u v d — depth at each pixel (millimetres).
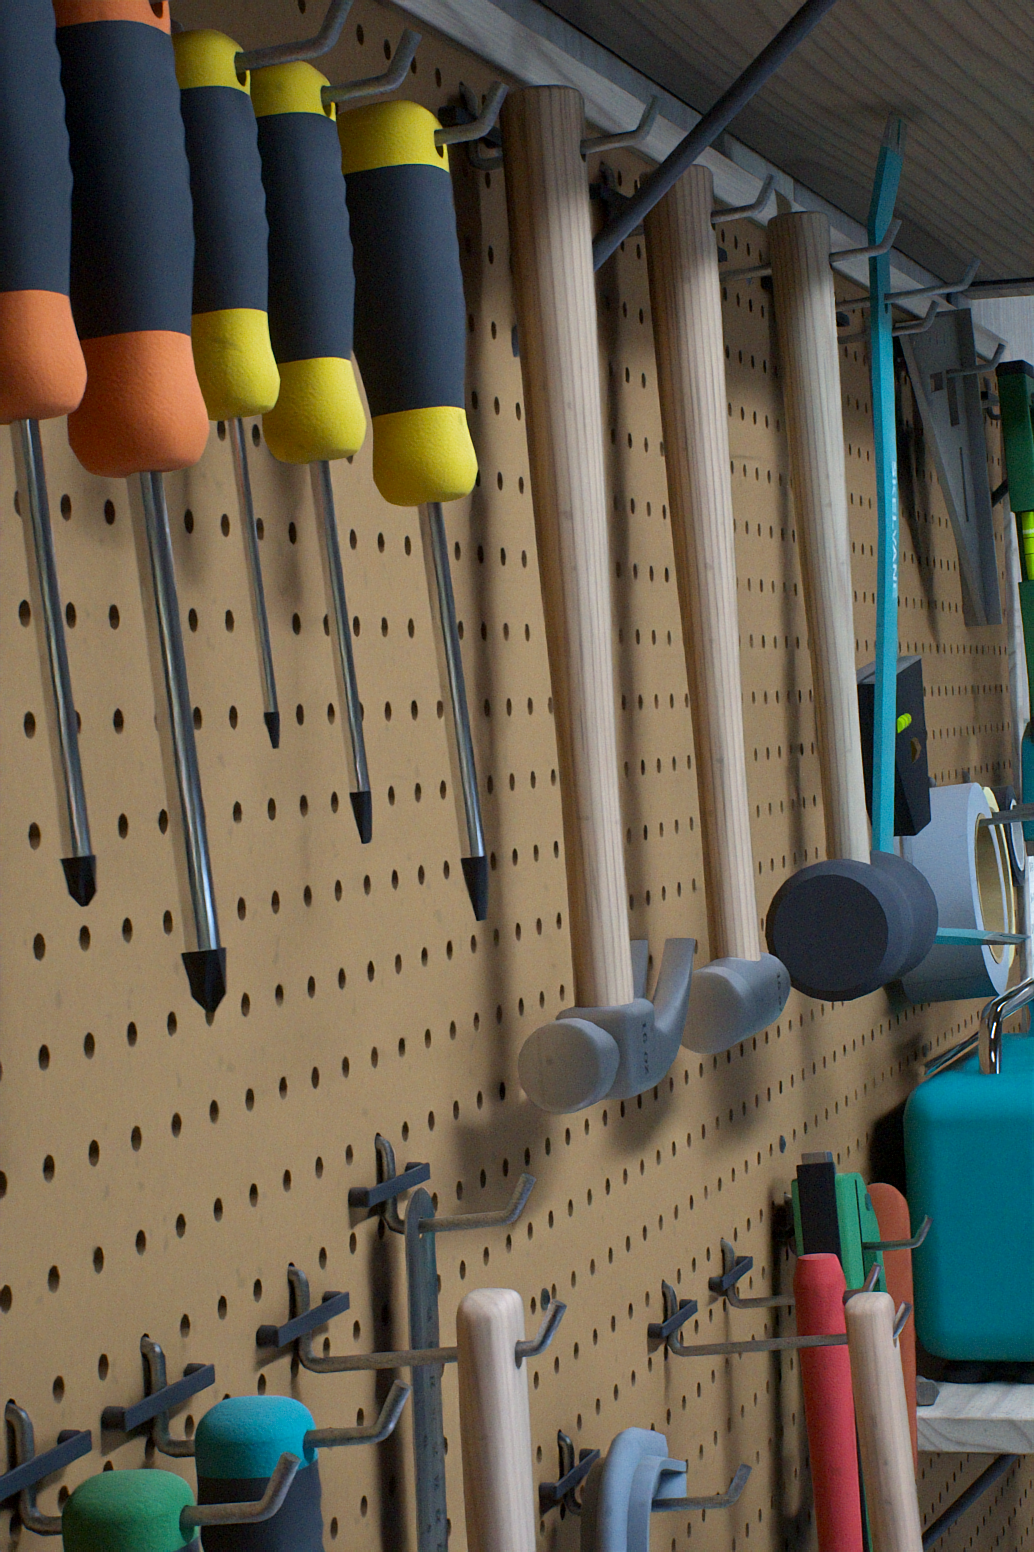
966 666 2078
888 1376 1262
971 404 1934
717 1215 1390
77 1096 778
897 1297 1580
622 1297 1240
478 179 1110
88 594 793
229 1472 790
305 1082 924
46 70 671
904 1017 1828
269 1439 789
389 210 899
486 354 1112
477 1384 880
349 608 972
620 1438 1139
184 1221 838
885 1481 1261
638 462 1304
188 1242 840
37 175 663
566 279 1074
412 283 900
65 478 783
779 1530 1484
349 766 843
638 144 1297
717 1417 1378
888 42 1377
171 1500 723
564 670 1078
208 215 783
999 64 1435
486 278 1115
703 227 1246
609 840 1081
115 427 707
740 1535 1411
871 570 1777
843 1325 1379
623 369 1286
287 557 924
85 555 792
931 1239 1681
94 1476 732
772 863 1518
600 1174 1216
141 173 706
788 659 1564
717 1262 1387
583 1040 1033
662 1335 1271
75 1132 776
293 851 921
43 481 673
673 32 1339
